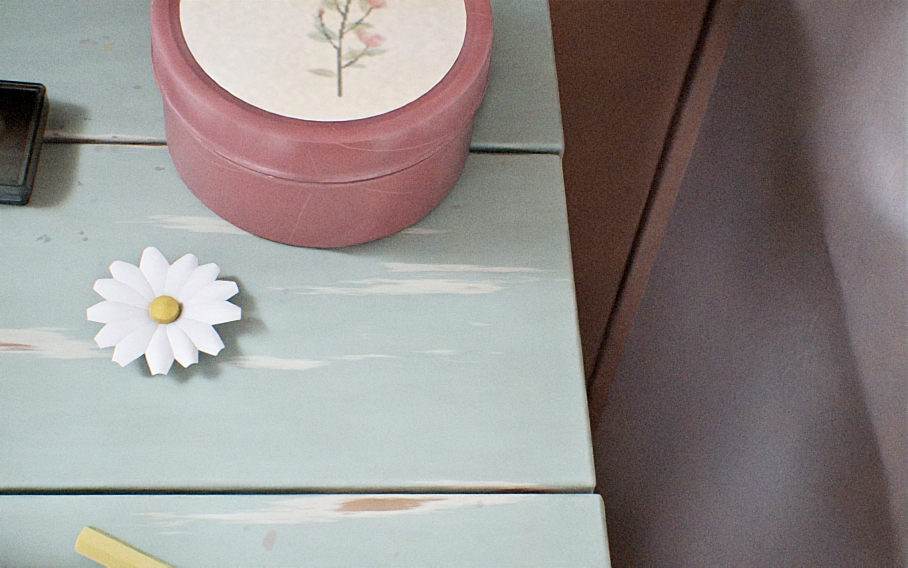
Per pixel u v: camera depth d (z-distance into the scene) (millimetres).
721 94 884
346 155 450
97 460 443
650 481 1042
